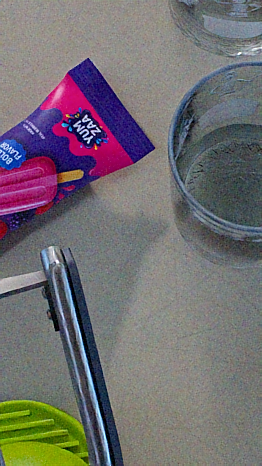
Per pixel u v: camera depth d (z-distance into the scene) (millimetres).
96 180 711
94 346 336
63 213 707
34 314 694
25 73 726
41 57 728
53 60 728
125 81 725
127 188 710
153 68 726
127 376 687
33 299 696
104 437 343
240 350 690
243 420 681
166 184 711
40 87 724
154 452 677
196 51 729
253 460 676
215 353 689
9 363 688
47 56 728
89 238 704
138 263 701
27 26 732
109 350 690
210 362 688
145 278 699
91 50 729
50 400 684
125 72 726
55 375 687
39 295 697
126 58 728
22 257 702
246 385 685
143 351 690
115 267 700
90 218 706
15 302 696
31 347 690
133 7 735
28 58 728
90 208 708
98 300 696
